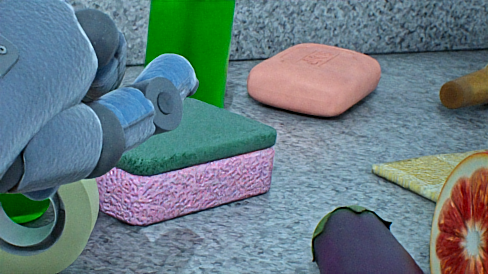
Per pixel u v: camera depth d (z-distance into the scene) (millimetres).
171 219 577
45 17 362
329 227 496
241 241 560
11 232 505
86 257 527
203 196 586
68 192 487
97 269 517
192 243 552
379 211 611
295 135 718
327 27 897
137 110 389
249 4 858
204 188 585
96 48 372
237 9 855
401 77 870
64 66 357
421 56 938
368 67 787
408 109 793
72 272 512
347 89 747
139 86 398
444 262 497
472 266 477
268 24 871
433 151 713
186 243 552
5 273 500
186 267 527
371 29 917
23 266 498
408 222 601
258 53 875
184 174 572
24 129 342
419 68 901
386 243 465
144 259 531
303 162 673
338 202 619
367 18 912
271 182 638
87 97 406
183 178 573
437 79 875
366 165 678
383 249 459
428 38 947
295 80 746
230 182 597
